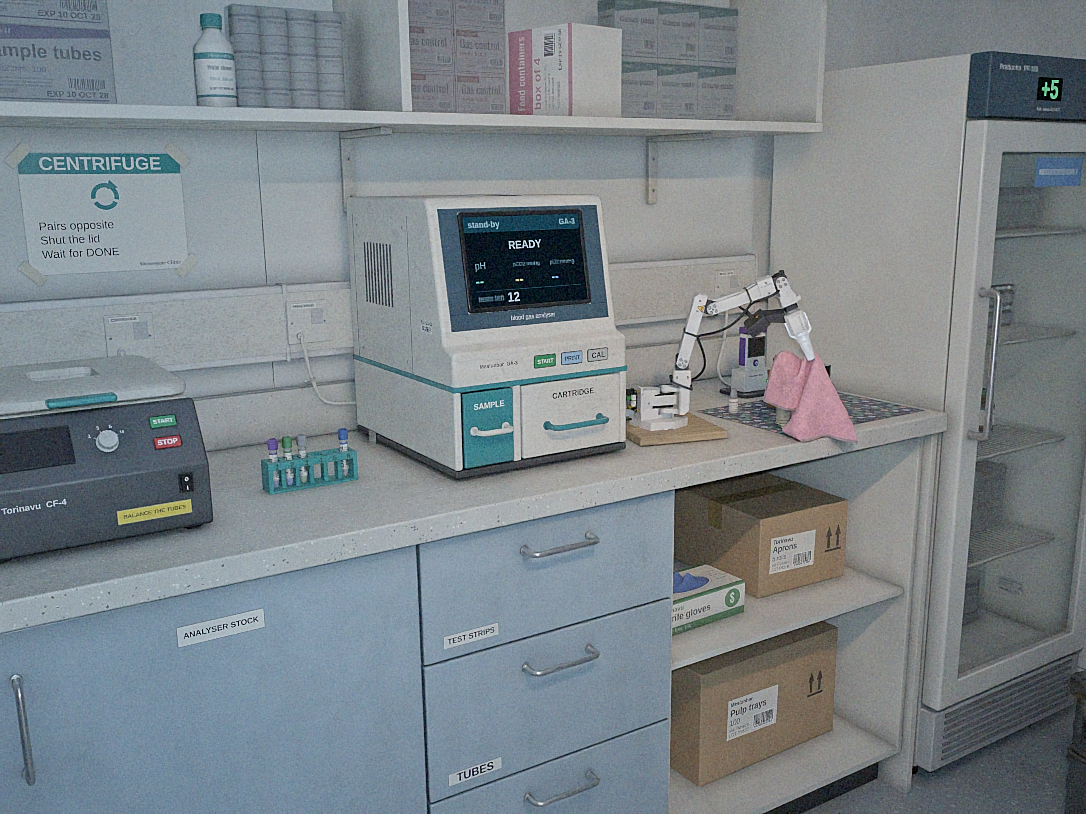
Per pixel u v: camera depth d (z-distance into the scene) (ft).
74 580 4.285
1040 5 8.605
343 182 6.481
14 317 5.552
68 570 4.398
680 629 6.775
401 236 5.770
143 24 5.752
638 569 5.933
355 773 5.165
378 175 6.635
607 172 7.579
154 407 4.825
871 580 7.630
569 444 5.942
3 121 5.026
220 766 4.768
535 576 5.544
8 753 4.253
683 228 8.058
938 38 9.246
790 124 7.206
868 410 7.201
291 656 4.859
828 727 7.956
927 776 8.030
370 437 6.518
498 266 5.678
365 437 6.633
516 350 5.640
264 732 4.856
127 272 5.929
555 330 5.877
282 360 6.518
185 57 5.901
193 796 4.723
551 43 6.415
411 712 5.278
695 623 6.846
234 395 6.354
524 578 5.507
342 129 6.165
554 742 5.831
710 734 7.224
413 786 5.368
